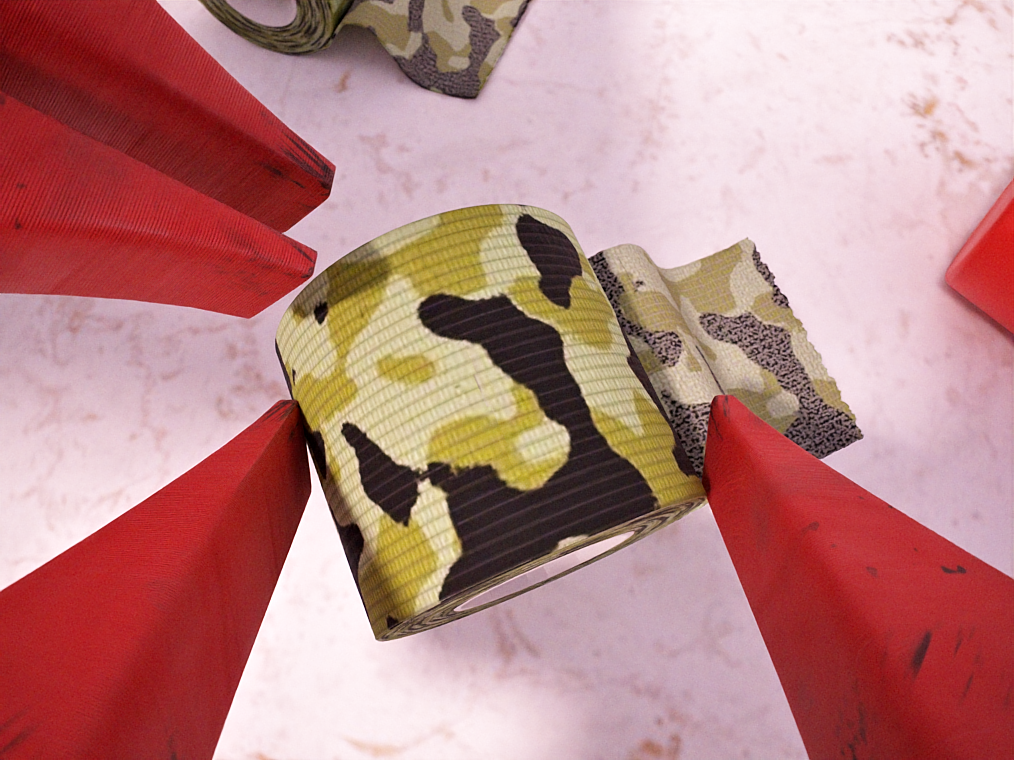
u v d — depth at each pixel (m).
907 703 0.059
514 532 0.094
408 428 0.101
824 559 0.077
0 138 0.066
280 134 0.091
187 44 0.084
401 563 0.100
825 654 0.073
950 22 0.238
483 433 0.099
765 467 0.096
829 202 0.213
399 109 0.235
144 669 0.065
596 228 0.215
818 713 0.074
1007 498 0.178
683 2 0.246
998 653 0.061
